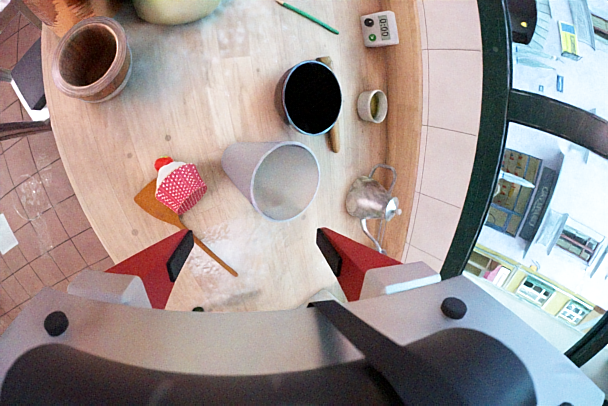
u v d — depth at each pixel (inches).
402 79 17.69
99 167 7.89
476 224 17.97
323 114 14.13
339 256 3.23
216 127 11.43
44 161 20.59
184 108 9.87
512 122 12.45
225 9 8.62
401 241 26.40
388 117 21.06
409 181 22.22
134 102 8.03
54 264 25.62
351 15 13.66
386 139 22.49
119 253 9.81
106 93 5.48
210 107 10.75
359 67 16.36
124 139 8.37
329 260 3.53
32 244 20.93
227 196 13.45
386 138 22.43
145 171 9.68
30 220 20.15
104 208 8.64
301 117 13.95
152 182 9.83
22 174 17.08
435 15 12.28
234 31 9.59
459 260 20.93
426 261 25.26
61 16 2.14
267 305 19.71
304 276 21.66
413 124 19.05
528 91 9.90
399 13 13.99
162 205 10.66
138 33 6.53
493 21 8.55
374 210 19.74
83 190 7.55
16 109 12.07
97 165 7.78
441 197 20.65
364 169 21.67
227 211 13.82
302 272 21.20
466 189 17.85
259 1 9.43
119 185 8.92
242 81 11.26
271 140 14.02
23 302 18.21
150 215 10.59
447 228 21.21
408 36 14.77
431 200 21.86
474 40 10.96
